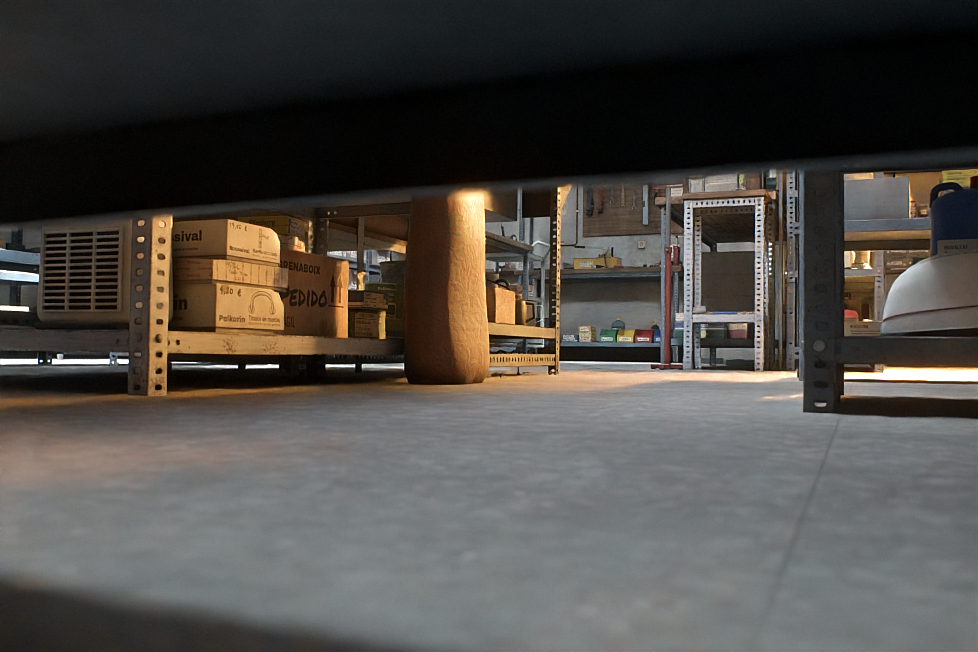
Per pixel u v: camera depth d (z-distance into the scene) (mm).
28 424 811
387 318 2511
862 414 1118
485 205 2930
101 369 2845
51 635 219
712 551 328
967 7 213
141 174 339
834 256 1141
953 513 410
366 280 5125
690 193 4296
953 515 405
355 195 291
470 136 285
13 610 239
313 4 219
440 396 1454
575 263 8639
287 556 310
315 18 229
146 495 434
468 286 2051
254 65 267
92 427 794
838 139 241
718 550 330
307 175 309
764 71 249
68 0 216
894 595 268
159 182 336
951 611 250
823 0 212
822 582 283
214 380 2025
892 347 1112
